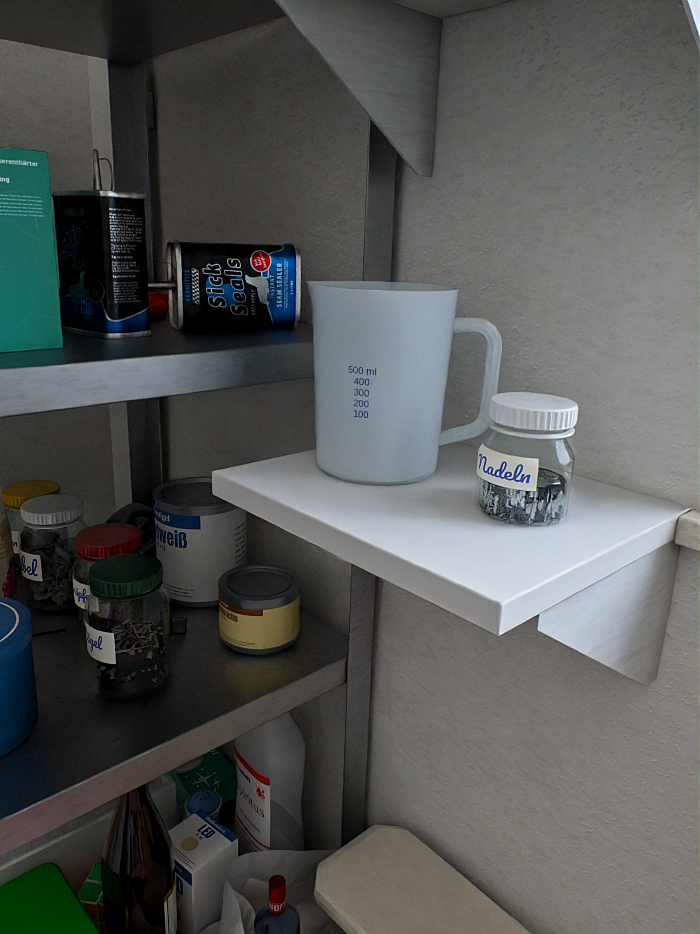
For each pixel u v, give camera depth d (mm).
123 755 566
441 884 669
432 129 573
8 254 471
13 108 933
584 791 581
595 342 508
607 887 581
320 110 668
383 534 415
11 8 662
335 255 687
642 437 494
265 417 817
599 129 479
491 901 654
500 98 529
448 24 551
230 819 936
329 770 845
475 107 546
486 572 371
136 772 569
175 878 748
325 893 657
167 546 778
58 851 782
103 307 553
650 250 469
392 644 723
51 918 677
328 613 793
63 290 579
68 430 1084
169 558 781
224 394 872
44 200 478
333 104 655
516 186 532
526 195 528
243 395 842
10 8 662
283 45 690
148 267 926
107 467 1141
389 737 752
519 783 631
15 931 664
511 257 546
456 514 449
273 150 727
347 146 651
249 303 627
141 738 585
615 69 465
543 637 585
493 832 665
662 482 489
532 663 598
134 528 738
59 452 1082
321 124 671
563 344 526
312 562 799
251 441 846
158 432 984
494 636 623
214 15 662
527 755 619
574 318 516
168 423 988
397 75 536
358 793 772
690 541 457
